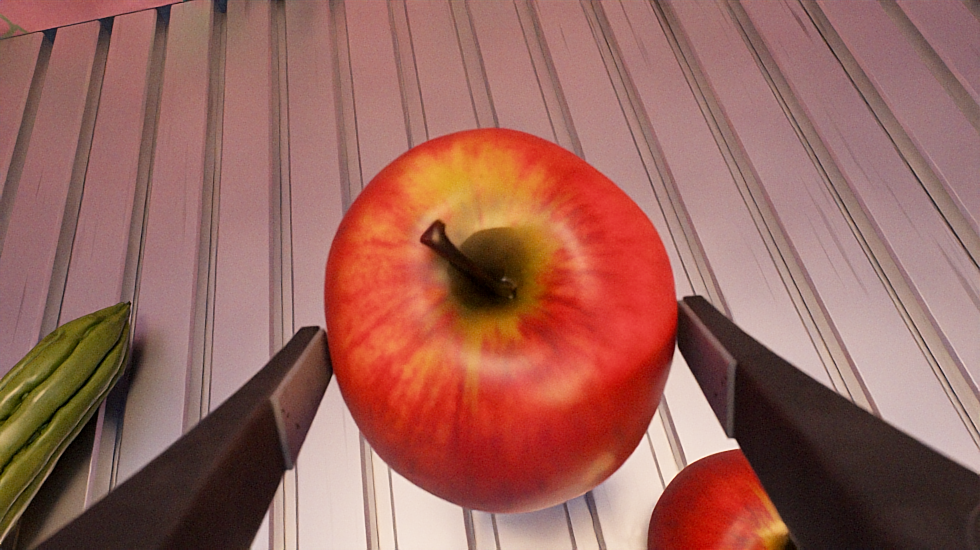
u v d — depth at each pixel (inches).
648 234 4.26
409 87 14.17
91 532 2.65
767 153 11.62
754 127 11.95
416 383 3.78
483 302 4.02
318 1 15.26
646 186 11.57
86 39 15.51
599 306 3.87
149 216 12.54
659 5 14.56
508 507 4.18
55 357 9.69
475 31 14.15
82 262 12.16
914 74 12.13
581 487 4.12
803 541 2.95
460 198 3.99
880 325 9.81
